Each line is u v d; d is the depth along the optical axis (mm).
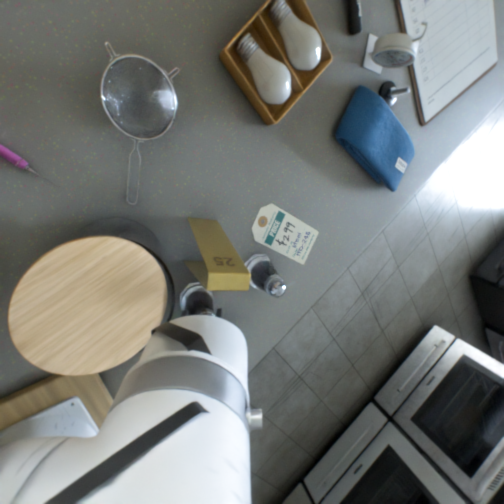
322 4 394
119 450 103
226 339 187
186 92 354
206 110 369
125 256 253
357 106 435
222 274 274
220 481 105
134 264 261
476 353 1966
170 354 149
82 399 386
